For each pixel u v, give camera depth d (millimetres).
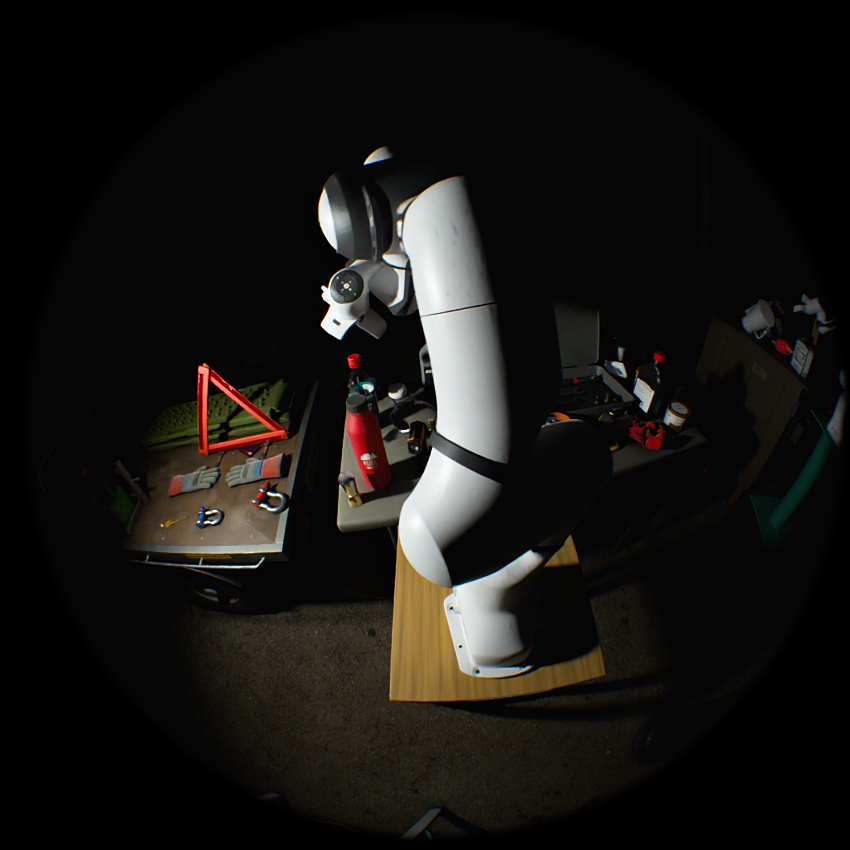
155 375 2816
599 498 1552
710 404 1178
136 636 852
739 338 1100
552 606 500
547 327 211
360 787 536
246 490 957
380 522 710
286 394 1296
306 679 921
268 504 881
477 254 183
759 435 1045
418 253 205
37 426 1786
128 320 2373
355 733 748
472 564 241
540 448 290
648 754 438
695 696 591
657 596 1056
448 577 241
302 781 511
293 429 1209
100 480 666
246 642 1015
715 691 549
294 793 439
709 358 1375
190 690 734
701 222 3402
